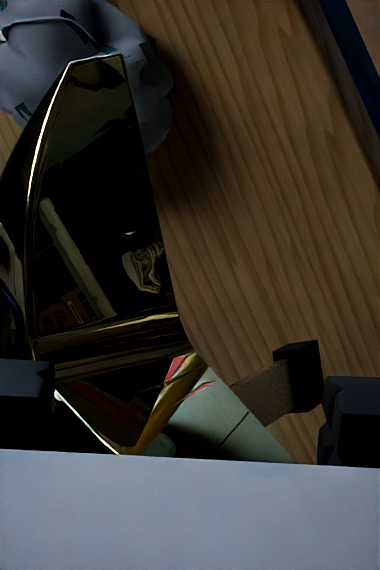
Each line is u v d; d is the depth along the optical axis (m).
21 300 0.164
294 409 0.241
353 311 0.503
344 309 0.505
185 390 0.155
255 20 0.468
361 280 0.495
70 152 0.168
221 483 0.095
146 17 0.492
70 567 0.081
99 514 0.089
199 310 0.543
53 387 0.150
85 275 0.166
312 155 0.481
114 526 0.087
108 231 0.168
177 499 0.092
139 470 0.097
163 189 0.525
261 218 0.506
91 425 0.146
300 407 0.240
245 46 0.475
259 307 0.526
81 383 0.157
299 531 0.088
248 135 0.492
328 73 0.464
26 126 0.174
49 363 0.147
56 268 0.164
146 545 0.085
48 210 0.165
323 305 0.509
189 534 0.086
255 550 0.085
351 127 0.468
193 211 0.522
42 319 0.162
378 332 0.501
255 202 0.504
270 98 0.480
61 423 0.152
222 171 0.506
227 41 0.478
